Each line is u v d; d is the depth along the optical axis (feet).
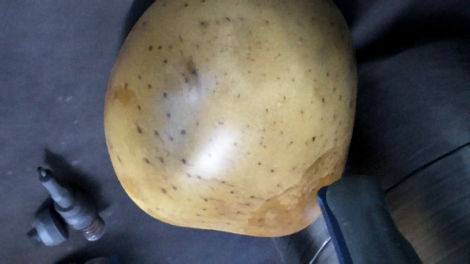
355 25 0.828
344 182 0.468
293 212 0.655
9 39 0.628
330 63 0.577
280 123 0.574
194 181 0.605
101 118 0.763
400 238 0.420
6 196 0.797
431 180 0.765
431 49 0.858
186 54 0.570
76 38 0.660
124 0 0.649
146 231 0.989
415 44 0.881
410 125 0.800
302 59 0.563
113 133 0.632
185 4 0.584
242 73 0.561
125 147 0.622
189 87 0.570
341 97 0.606
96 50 0.683
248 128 0.573
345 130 0.645
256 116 0.569
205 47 0.565
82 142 0.780
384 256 0.404
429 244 0.740
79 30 0.654
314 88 0.572
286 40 0.562
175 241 1.048
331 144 0.633
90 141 0.785
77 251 0.952
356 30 0.836
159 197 0.633
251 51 0.561
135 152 0.615
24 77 0.670
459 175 0.760
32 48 0.647
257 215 0.642
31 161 0.768
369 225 0.429
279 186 0.620
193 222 0.657
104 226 0.883
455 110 0.803
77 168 0.812
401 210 0.767
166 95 0.579
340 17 0.604
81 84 0.710
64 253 0.942
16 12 0.608
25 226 0.857
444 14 0.888
